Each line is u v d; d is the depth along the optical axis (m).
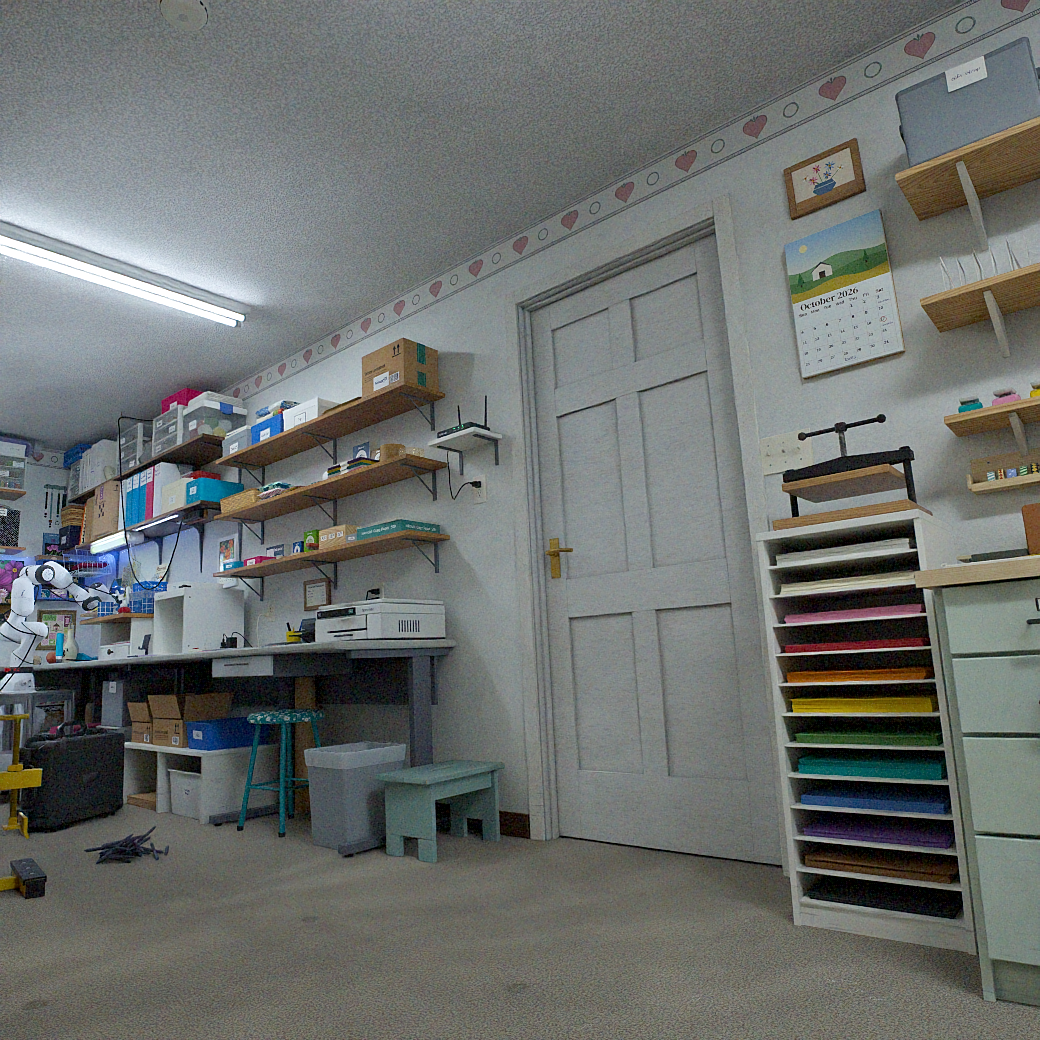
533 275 2.939
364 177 2.640
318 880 2.227
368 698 3.214
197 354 4.042
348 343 3.728
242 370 4.293
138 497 4.564
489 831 2.644
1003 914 1.229
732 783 2.245
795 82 2.266
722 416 2.399
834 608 2.027
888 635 1.928
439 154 2.539
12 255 2.842
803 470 1.925
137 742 3.732
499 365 3.010
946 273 1.858
